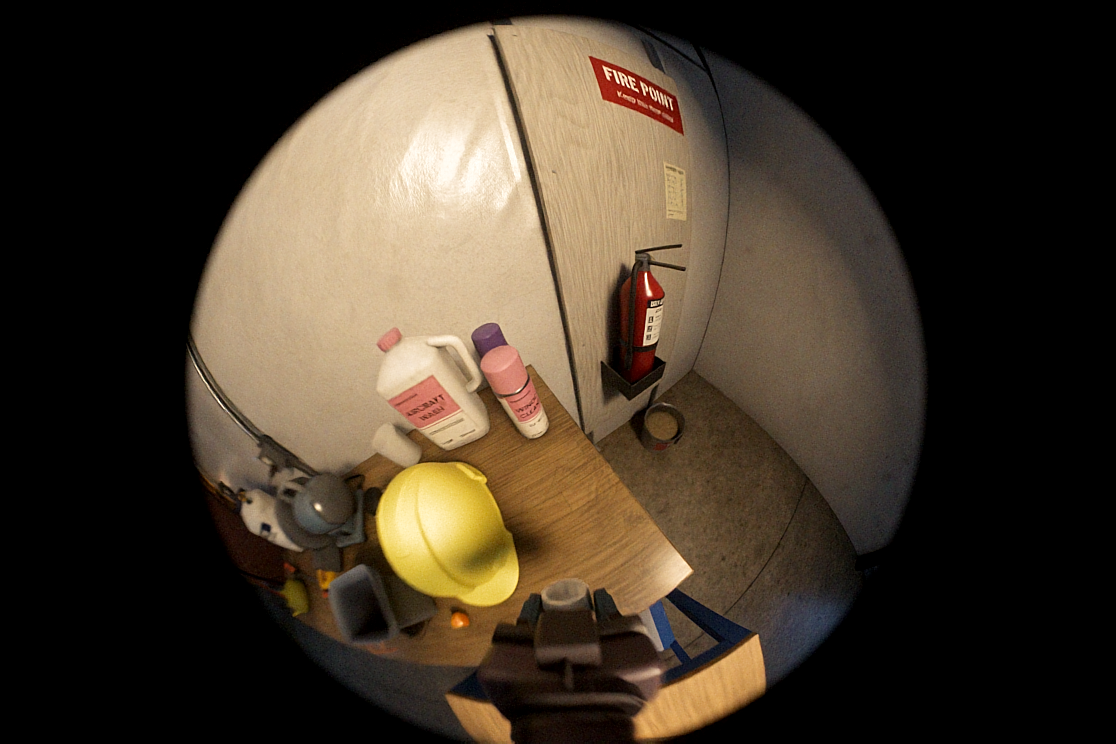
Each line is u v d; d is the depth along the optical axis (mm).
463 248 311
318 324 197
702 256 679
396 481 192
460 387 336
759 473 791
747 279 709
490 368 252
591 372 711
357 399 346
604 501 282
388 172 116
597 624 57
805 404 579
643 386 637
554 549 239
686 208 414
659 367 620
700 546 665
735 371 1114
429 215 228
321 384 256
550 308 516
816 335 407
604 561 213
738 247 641
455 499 204
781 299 553
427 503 176
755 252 559
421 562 123
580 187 284
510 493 319
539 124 145
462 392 339
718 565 536
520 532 266
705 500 842
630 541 226
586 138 191
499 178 237
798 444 657
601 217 356
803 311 443
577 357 626
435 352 274
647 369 612
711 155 269
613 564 206
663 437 1042
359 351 298
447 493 203
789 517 474
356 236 163
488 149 178
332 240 131
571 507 286
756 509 651
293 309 132
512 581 197
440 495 194
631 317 462
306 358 202
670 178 314
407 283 291
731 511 725
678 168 288
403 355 243
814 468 497
